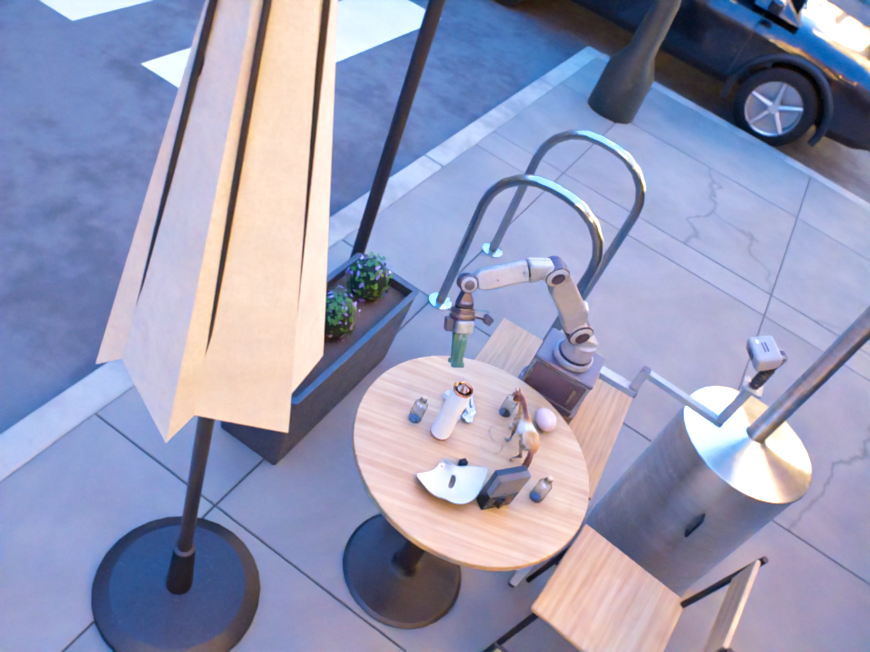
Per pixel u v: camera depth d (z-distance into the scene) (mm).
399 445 2004
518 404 2249
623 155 3390
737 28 6156
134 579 2215
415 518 1863
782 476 2321
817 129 6589
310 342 1486
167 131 1113
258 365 1330
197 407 1357
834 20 6493
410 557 2449
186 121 1086
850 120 6127
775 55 6104
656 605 2238
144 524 2371
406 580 2512
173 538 2341
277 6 952
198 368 1294
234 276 1196
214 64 1017
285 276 1222
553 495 2048
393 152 2791
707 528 2389
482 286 1908
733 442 2347
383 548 2571
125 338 1372
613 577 2261
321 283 1425
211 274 1176
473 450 2071
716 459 2292
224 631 2200
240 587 2302
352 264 2974
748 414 2470
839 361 2088
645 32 5319
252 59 984
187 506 1905
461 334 1913
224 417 1390
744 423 2419
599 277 3785
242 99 1013
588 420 2453
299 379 1496
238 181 1085
